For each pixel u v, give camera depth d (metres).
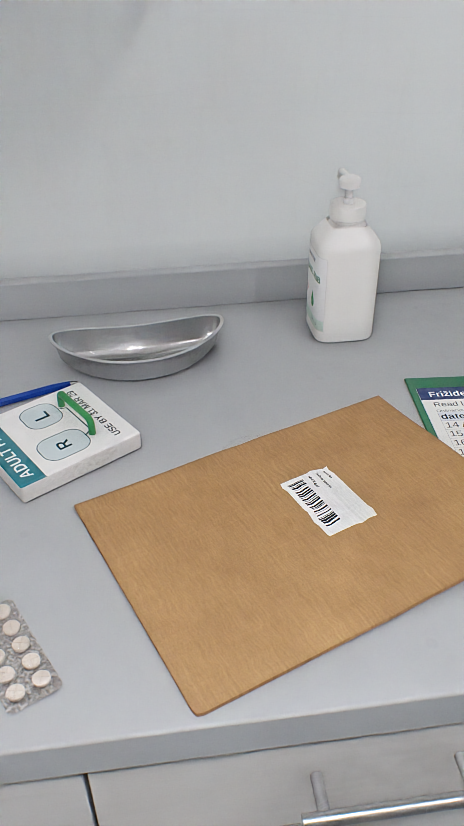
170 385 0.819
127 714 0.499
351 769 0.585
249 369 0.844
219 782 0.570
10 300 0.927
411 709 0.511
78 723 0.494
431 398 0.785
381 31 0.844
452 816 0.654
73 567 0.605
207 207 0.934
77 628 0.556
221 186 0.921
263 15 0.819
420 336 0.899
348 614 0.556
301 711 0.499
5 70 0.816
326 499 0.658
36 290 0.924
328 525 0.633
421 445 0.717
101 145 0.875
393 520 0.635
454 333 0.904
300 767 0.573
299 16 0.824
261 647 0.534
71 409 0.749
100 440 0.708
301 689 0.512
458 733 0.576
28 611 0.570
